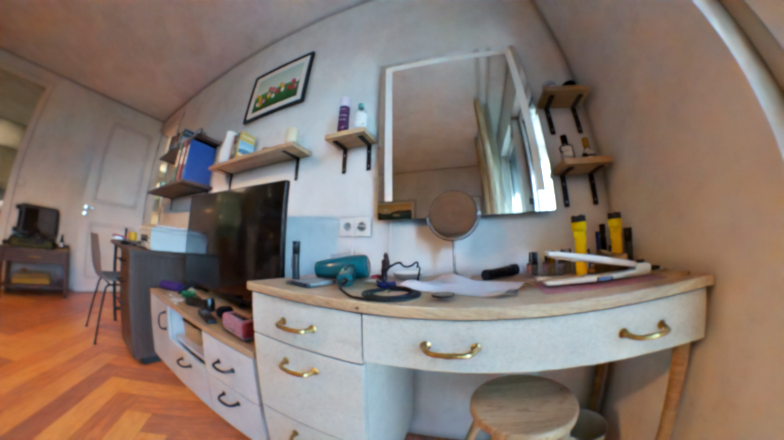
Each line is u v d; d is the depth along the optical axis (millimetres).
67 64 896
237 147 1212
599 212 677
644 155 442
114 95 1618
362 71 1178
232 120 1558
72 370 373
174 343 710
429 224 808
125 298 800
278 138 1284
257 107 1435
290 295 490
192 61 1601
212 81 1959
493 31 974
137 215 2034
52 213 983
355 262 728
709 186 229
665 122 338
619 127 546
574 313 313
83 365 447
